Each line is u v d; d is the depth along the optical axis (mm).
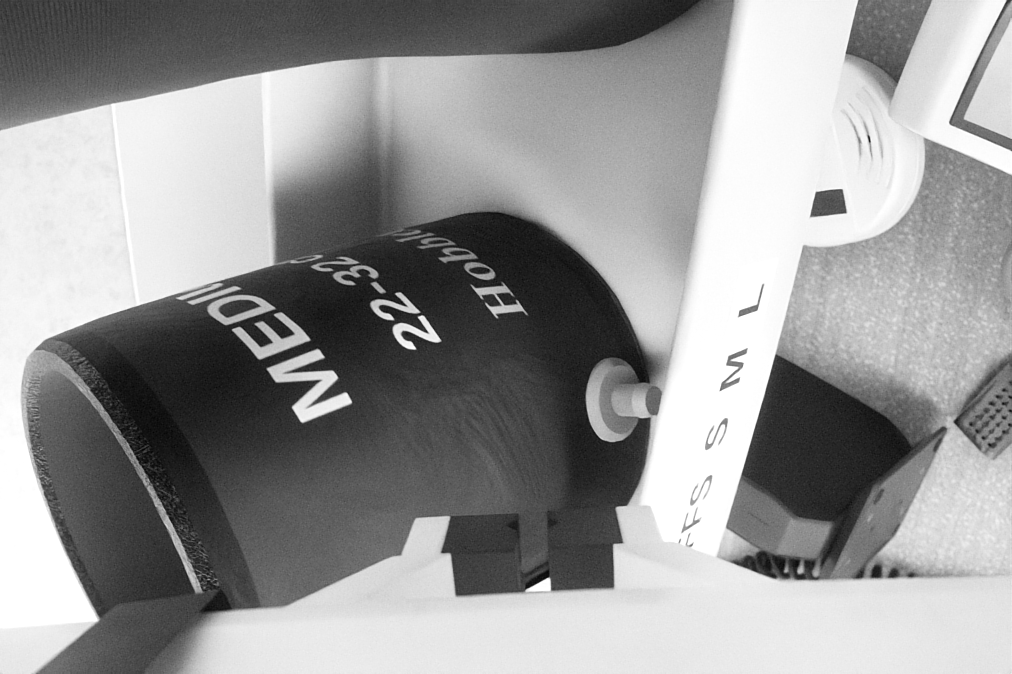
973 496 439
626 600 70
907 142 339
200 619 76
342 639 69
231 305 167
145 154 252
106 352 151
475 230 203
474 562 108
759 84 120
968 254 369
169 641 65
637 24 141
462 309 183
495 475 187
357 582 100
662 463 174
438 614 71
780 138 134
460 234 200
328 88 211
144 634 68
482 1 111
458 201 228
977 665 56
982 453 412
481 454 183
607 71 171
